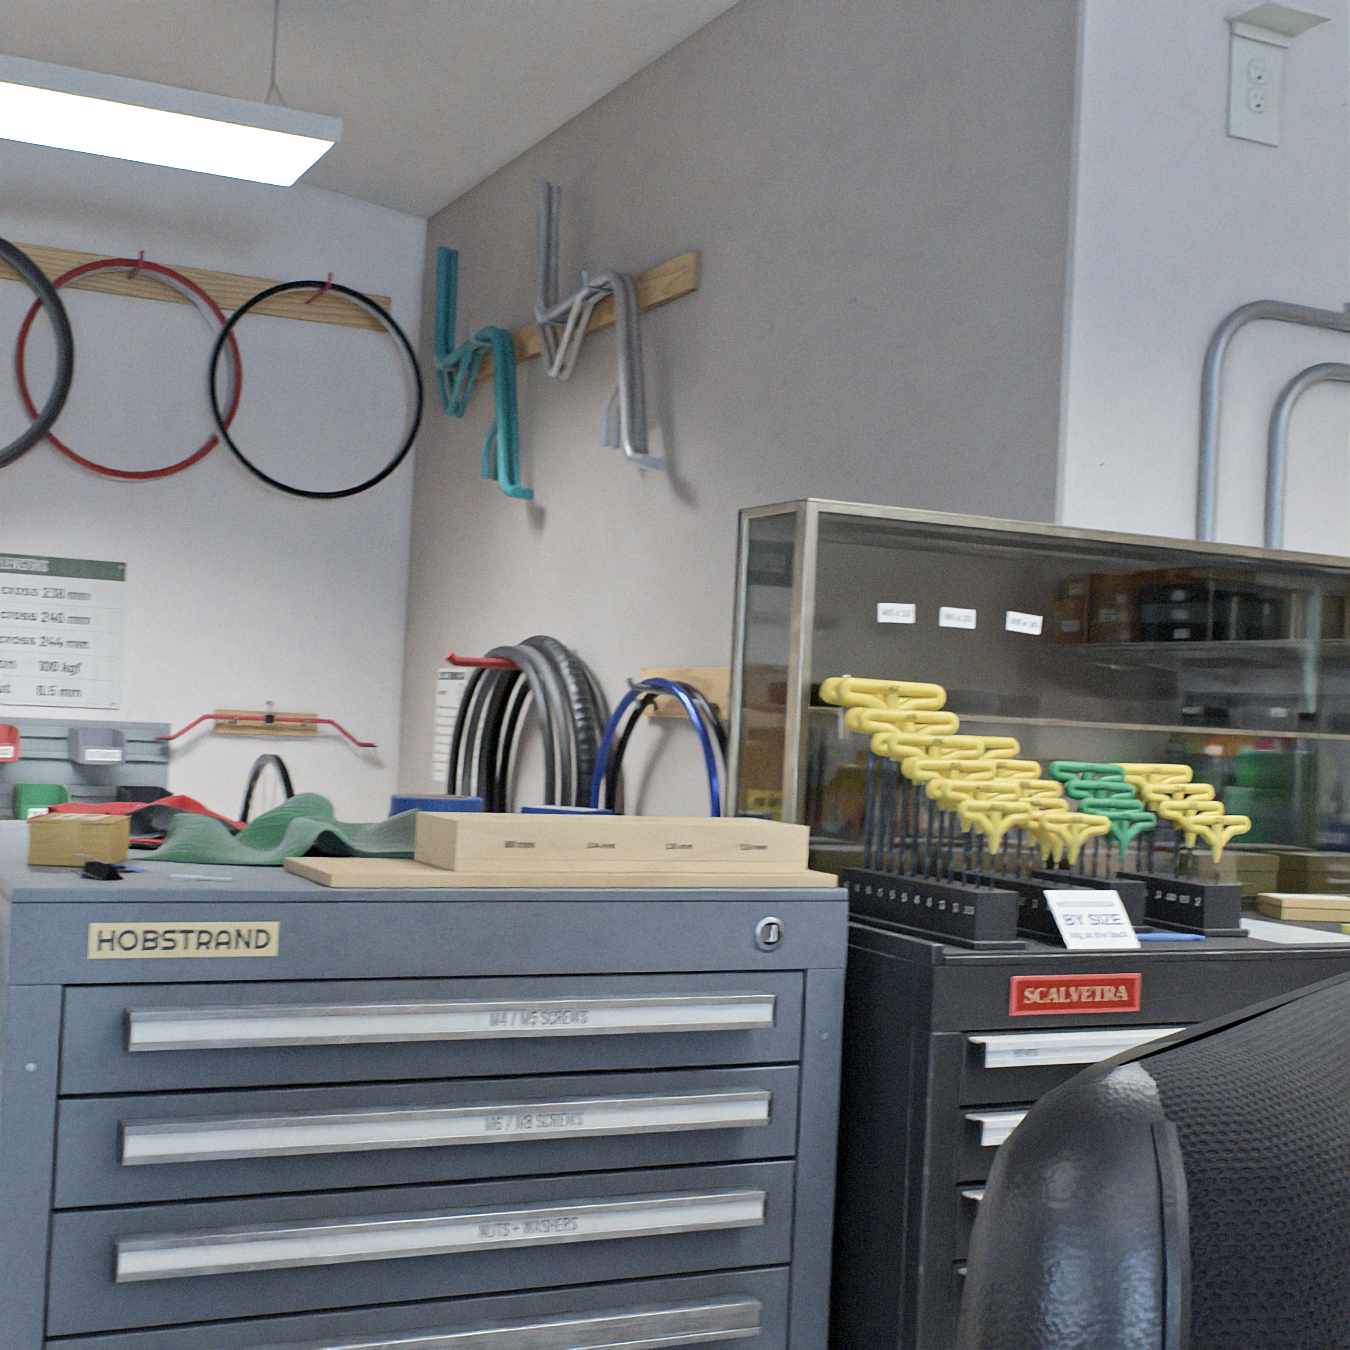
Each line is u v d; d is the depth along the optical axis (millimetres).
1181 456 2449
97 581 4479
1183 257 2450
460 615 4431
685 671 3262
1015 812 1727
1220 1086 358
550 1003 1595
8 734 4375
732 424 3191
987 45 2554
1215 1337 331
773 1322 1724
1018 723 2064
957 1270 1670
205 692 4596
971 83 2585
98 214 4483
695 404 3328
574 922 1633
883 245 2774
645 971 1664
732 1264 1705
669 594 3383
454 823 1621
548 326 3863
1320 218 2557
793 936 1731
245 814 4478
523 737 4010
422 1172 1574
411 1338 1544
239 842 1804
